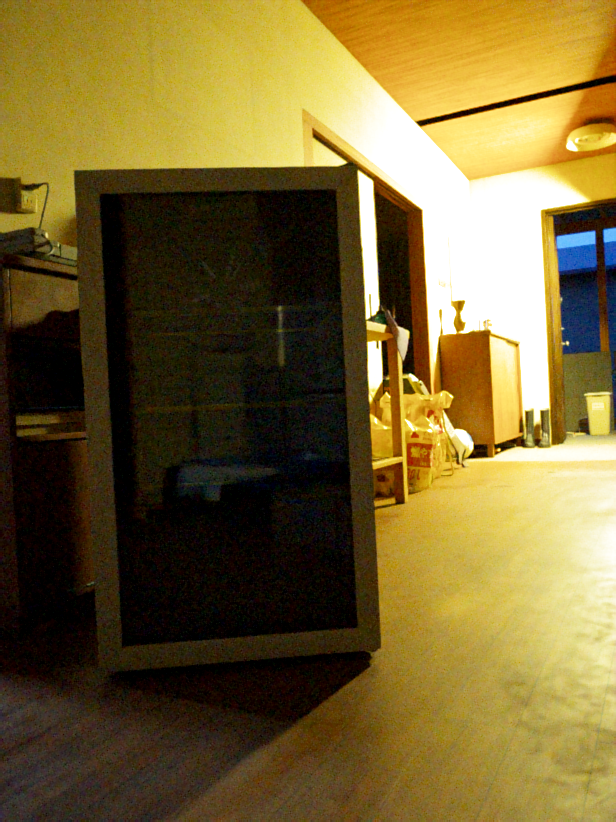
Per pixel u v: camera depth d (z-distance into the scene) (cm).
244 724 97.7
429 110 483.0
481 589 161.3
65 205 200.7
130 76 228.1
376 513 281.8
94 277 115.8
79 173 115.5
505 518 254.7
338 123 379.1
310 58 351.0
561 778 79.5
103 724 99.7
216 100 273.1
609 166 586.7
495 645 124.1
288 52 329.7
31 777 85.5
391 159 453.7
